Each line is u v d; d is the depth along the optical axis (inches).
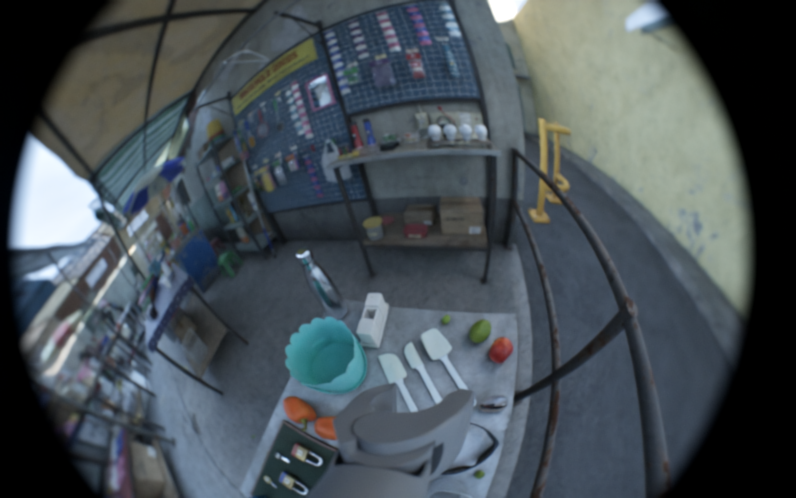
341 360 19.86
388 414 4.25
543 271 26.53
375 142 45.94
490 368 15.17
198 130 56.82
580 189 73.71
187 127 53.74
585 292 32.79
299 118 47.34
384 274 60.82
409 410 14.20
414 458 2.51
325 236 82.11
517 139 35.69
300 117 47.04
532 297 40.54
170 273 34.24
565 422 12.62
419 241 48.58
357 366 16.25
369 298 22.49
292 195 69.99
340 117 45.53
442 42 22.79
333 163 39.34
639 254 23.86
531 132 236.70
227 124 53.48
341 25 22.41
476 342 17.15
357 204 66.84
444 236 47.90
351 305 26.00
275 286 67.92
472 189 50.79
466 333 19.16
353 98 40.69
